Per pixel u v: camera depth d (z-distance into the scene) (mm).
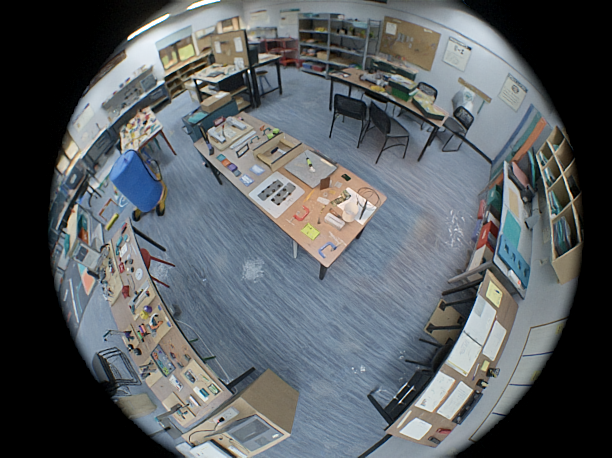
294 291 1810
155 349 846
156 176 2228
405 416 709
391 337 1603
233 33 1822
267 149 1584
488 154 2690
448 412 660
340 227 1229
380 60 2685
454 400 703
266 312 1713
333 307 1747
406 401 851
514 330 835
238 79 2465
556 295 508
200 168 2492
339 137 2741
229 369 1428
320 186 1364
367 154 2595
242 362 1476
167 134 3001
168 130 3071
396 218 2161
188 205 2215
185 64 3357
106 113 2306
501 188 2023
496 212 1881
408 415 709
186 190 2322
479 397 614
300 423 1190
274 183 1428
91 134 2171
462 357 856
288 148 1597
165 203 2235
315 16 2396
